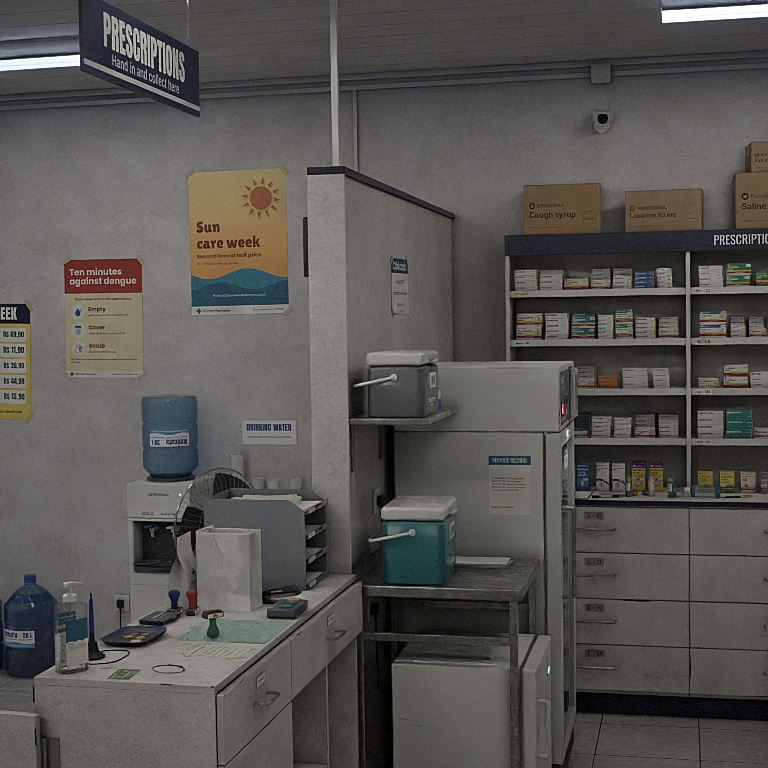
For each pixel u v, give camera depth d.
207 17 4.995
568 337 5.876
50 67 5.918
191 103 3.915
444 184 6.149
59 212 6.593
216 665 3.113
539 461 4.615
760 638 5.490
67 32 5.210
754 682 5.505
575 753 5.189
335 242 4.167
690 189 5.677
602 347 6.014
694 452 5.945
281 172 6.322
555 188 5.804
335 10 4.498
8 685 6.286
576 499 5.629
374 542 4.583
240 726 3.042
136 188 6.495
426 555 4.202
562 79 6.003
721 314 5.693
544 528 4.639
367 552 4.481
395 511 4.214
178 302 6.475
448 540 4.273
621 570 5.606
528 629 4.621
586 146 5.994
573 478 5.139
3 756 3.024
